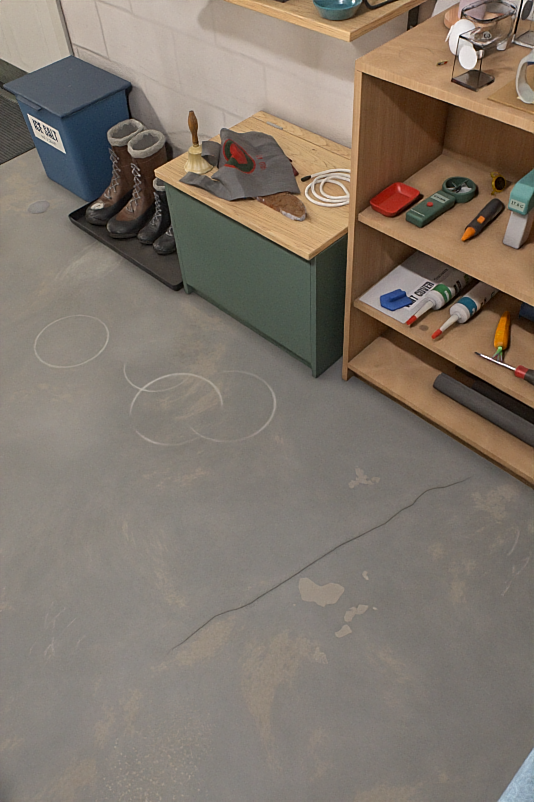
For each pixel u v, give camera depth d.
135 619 1.554
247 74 2.043
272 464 1.806
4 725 1.422
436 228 1.506
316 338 1.869
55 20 2.581
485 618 1.510
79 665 1.494
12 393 2.021
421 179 1.630
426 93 1.232
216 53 2.086
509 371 1.571
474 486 1.729
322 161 1.885
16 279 2.362
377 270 1.764
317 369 1.967
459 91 1.200
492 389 1.786
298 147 1.938
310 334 1.874
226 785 1.328
